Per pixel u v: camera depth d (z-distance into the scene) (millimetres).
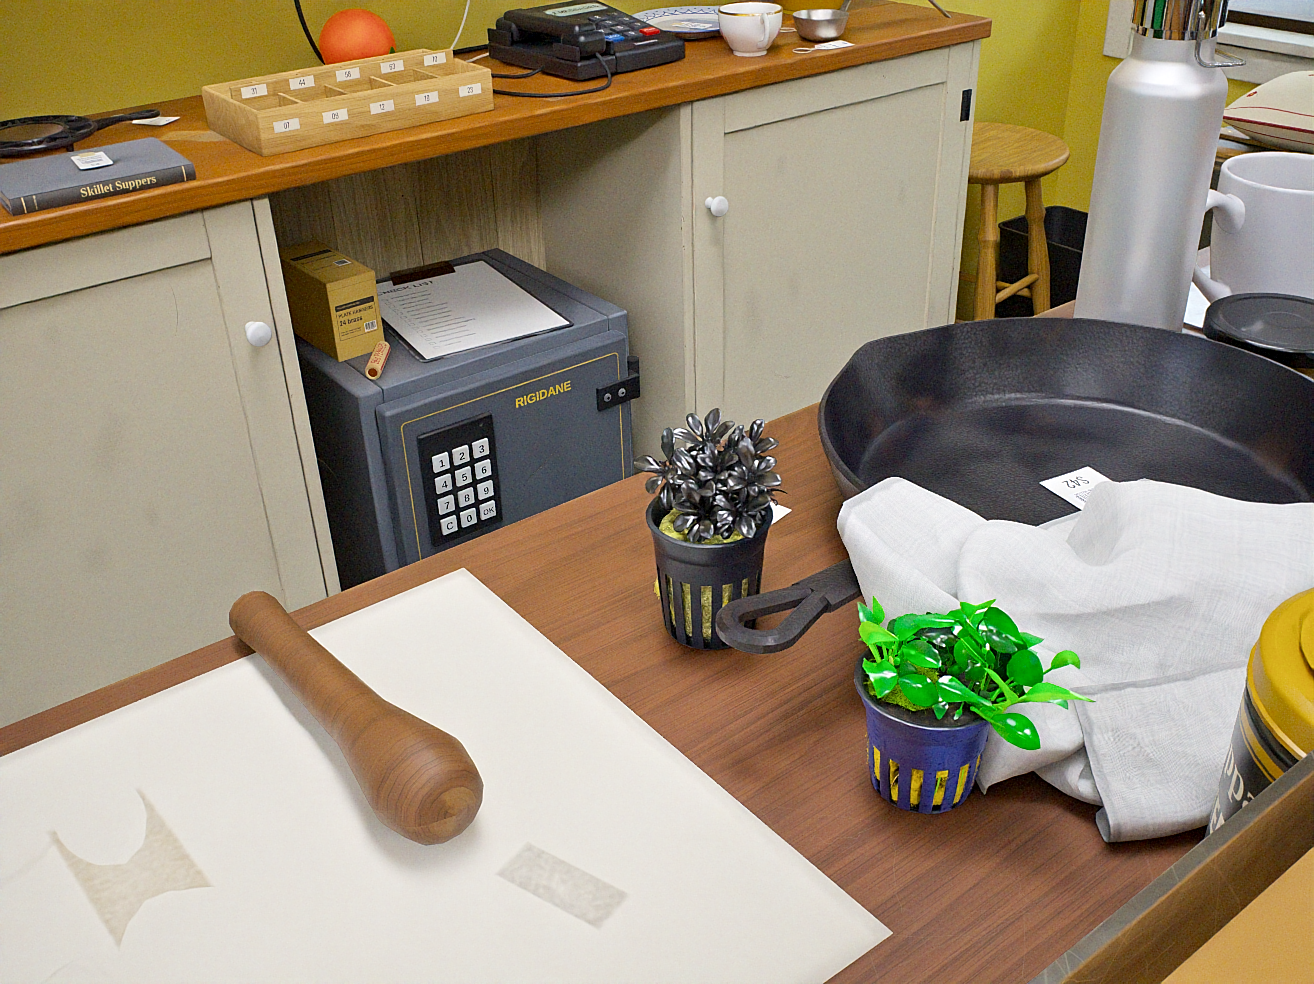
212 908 436
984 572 513
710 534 519
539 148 2034
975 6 2560
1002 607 516
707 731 508
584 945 419
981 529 524
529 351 1740
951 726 434
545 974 409
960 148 2098
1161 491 543
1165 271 719
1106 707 463
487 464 1712
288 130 1426
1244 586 497
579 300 1856
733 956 414
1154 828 443
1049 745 458
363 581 1832
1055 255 2683
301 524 1610
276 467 1556
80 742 511
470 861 452
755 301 1957
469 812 449
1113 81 693
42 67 1580
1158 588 498
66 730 518
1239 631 494
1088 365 728
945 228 2155
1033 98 2785
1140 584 498
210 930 428
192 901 439
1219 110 681
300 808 476
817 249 1995
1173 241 710
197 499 1516
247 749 505
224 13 1688
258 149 1426
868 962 411
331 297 1647
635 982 406
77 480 1417
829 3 2029
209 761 500
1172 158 686
